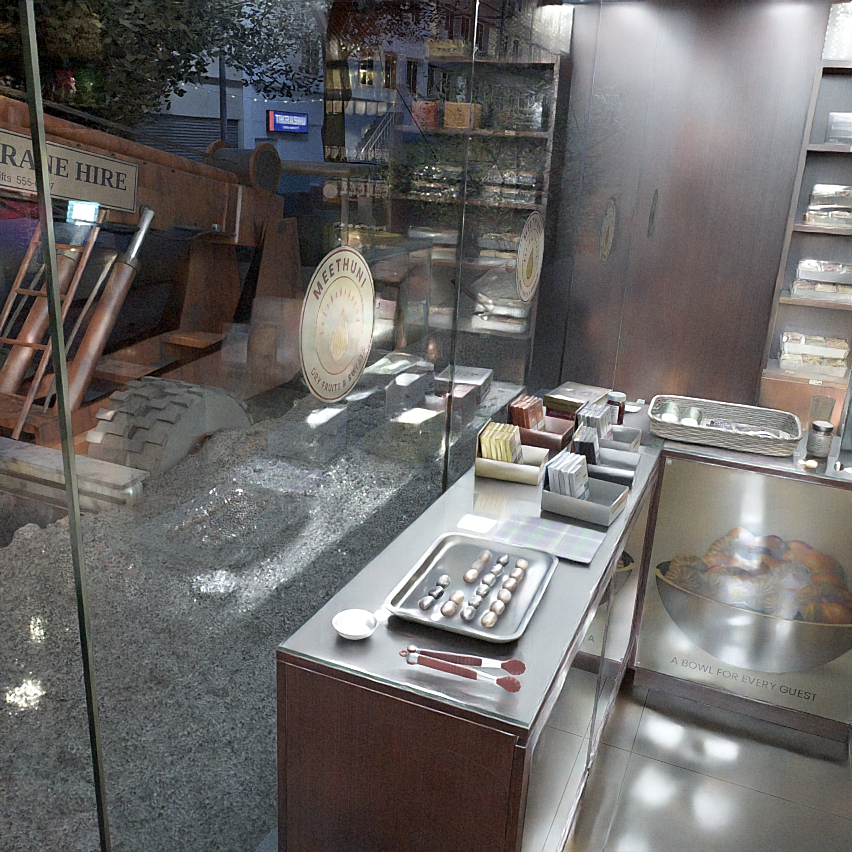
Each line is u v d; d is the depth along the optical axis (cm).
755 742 251.8
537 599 155.7
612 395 259.4
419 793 137.6
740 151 517.8
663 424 252.8
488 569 169.7
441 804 136.4
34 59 83.9
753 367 550.3
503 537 184.3
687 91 520.1
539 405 249.9
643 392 583.9
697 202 535.7
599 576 170.2
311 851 151.9
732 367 555.6
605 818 220.0
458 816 135.7
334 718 140.5
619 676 244.1
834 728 253.2
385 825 142.7
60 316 92.6
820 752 249.0
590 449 216.4
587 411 241.0
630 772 236.9
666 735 252.8
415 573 163.5
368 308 162.8
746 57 502.3
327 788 145.8
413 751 135.6
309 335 143.5
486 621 148.2
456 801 135.0
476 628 148.7
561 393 267.8
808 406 502.3
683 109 523.8
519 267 253.1
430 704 131.5
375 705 136.1
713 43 507.2
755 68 502.1
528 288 266.4
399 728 135.4
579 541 184.3
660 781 234.1
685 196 537.5
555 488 198.0
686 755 244.8
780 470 236.4
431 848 140.0
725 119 516.1
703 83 515.4
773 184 515.6
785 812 225.3
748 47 500.5
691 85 518.3
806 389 500.1
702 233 539.7
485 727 128.5
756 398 523.4
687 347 563.5
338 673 137.3
